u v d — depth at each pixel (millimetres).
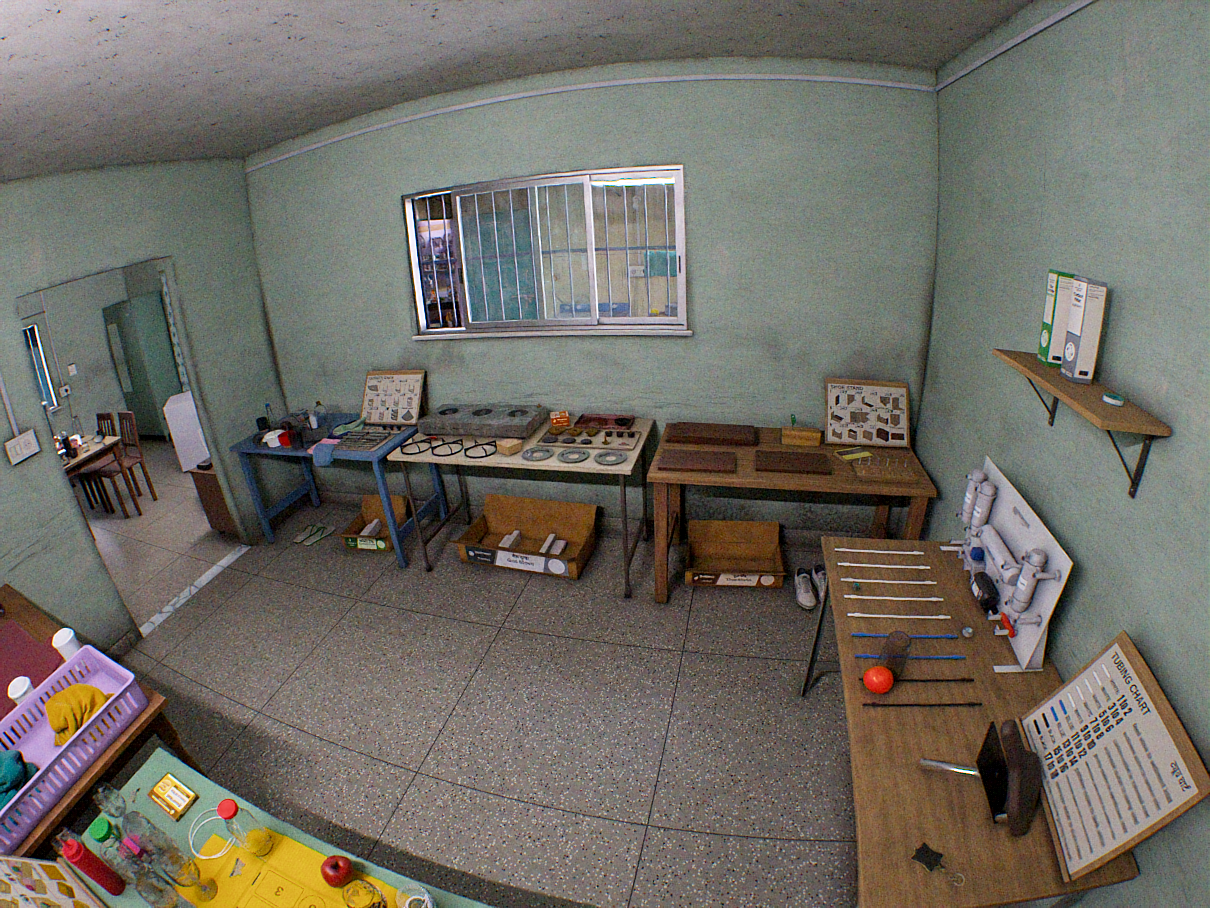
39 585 1743
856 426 2577
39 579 1746
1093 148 907
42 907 434
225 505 3276
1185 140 569
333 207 2874
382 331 3165
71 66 822
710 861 1467
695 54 2090
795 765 1780
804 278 2498
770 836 1525
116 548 3283
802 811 1596
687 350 2800
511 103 2421
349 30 1384
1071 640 1086
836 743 1843
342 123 2624
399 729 2013
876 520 2835
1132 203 804
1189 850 457
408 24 1453
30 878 484
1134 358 886
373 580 2984
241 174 2856
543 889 1401
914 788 913
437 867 1457
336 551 3273
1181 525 714
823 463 2383
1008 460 1587
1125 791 612
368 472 3675
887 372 2587
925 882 716
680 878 1420
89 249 1904
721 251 2542
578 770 1844
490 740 1978
